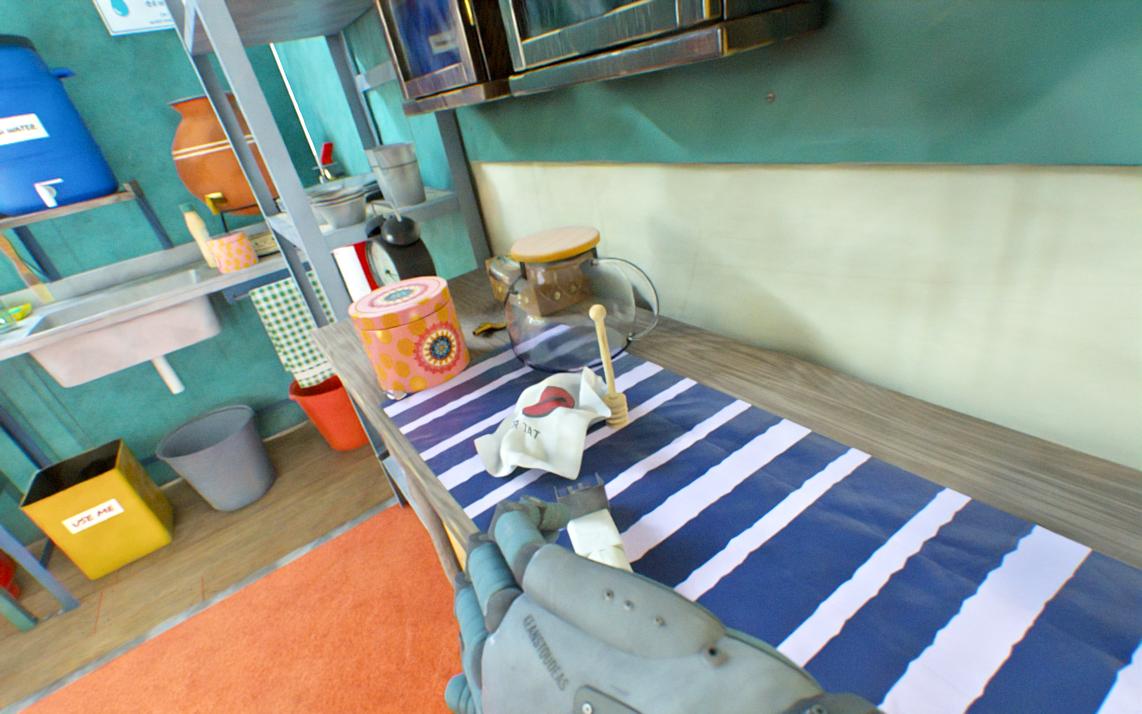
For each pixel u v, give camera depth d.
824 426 0.399
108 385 1.806
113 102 1.589
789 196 0.447
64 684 1.288
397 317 0.529
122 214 1.683
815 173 0.420
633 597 0.151
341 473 1.840
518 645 0.161
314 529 1.610
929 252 0.376
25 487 1.770
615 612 0.150
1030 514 0.301
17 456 1.732
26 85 1.278
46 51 1.481
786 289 0.489
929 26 0.312
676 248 0.586
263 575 1.480
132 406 1.864
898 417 0.392
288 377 2.126
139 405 1.875
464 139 0.868
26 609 1.478
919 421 0.384
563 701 0.149
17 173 1.302
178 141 1.472
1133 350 0.308
